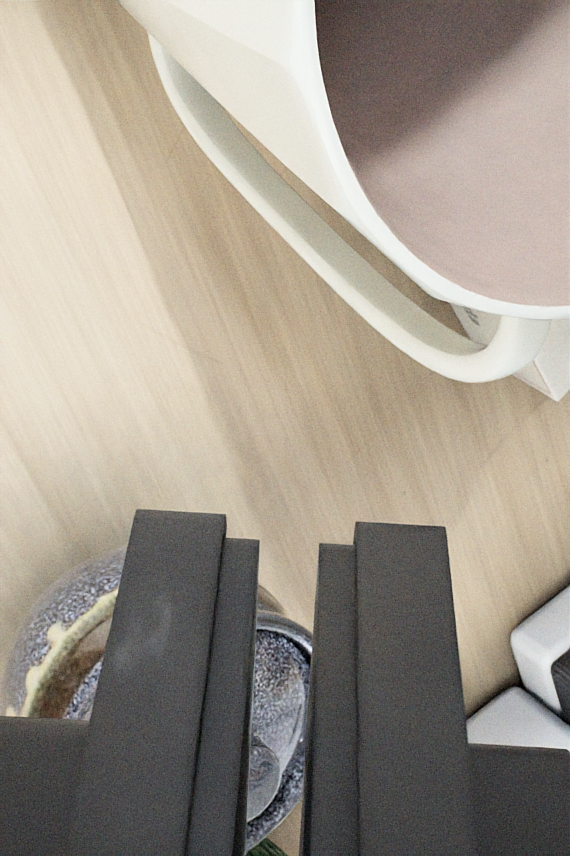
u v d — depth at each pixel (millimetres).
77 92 456
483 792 89
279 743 493
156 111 472
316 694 85
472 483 607
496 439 604
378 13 380
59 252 474
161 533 95
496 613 644
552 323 535
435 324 367
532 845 86
